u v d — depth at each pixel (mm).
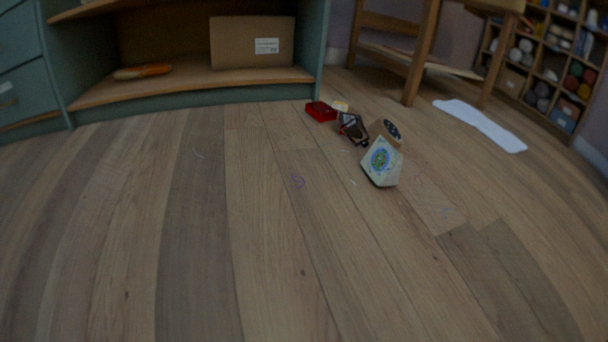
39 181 381
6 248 206
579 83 797
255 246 351
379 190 478
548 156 730
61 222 310
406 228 395
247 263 324
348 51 1298
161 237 341
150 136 592
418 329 239
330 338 238
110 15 778
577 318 149
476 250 344
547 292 230
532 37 1005
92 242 298
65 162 459
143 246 319
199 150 552
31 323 136
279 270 320
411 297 283
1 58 298
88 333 176
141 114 707
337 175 511
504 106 1340
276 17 765
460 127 818
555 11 711
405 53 1027
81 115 612
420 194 473
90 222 330
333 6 1182
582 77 717
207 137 603
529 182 536
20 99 423
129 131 609
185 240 343
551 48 922
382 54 1005
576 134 857
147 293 256
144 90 643
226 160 526
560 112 935
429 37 717
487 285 279
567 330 143
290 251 349
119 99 618
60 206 340
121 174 452
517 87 1285
